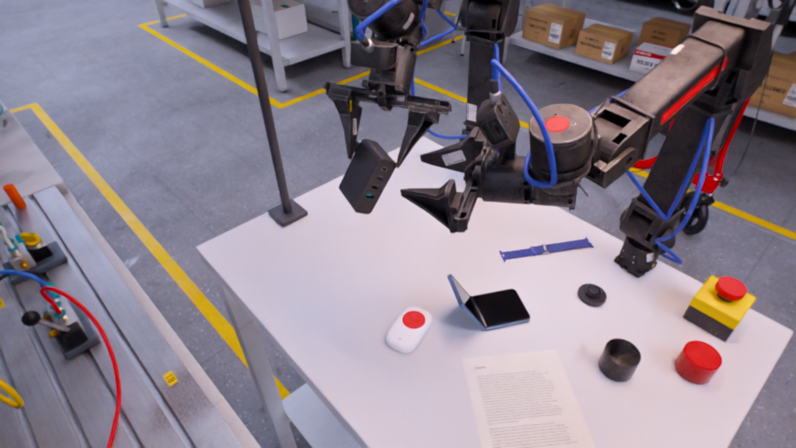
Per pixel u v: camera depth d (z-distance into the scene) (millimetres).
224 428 659
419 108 595
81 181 2613
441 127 3027
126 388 706
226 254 918
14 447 641
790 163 2680
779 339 758
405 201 1039
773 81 2651
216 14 4109
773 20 3096
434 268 884
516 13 829
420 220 990
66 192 1129
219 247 933
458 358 737
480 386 700
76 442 646
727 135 2051
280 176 934
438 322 790
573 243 925
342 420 678
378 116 3146
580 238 943
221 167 2704
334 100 623
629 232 810
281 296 836
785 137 2894
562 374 714
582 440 638
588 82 3513
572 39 3525
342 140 2917
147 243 2224
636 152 551
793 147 2807
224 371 1706
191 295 1979
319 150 2832
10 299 840
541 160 506
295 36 3678
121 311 817
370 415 668
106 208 2429
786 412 1570
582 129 480
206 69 3763
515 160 557
